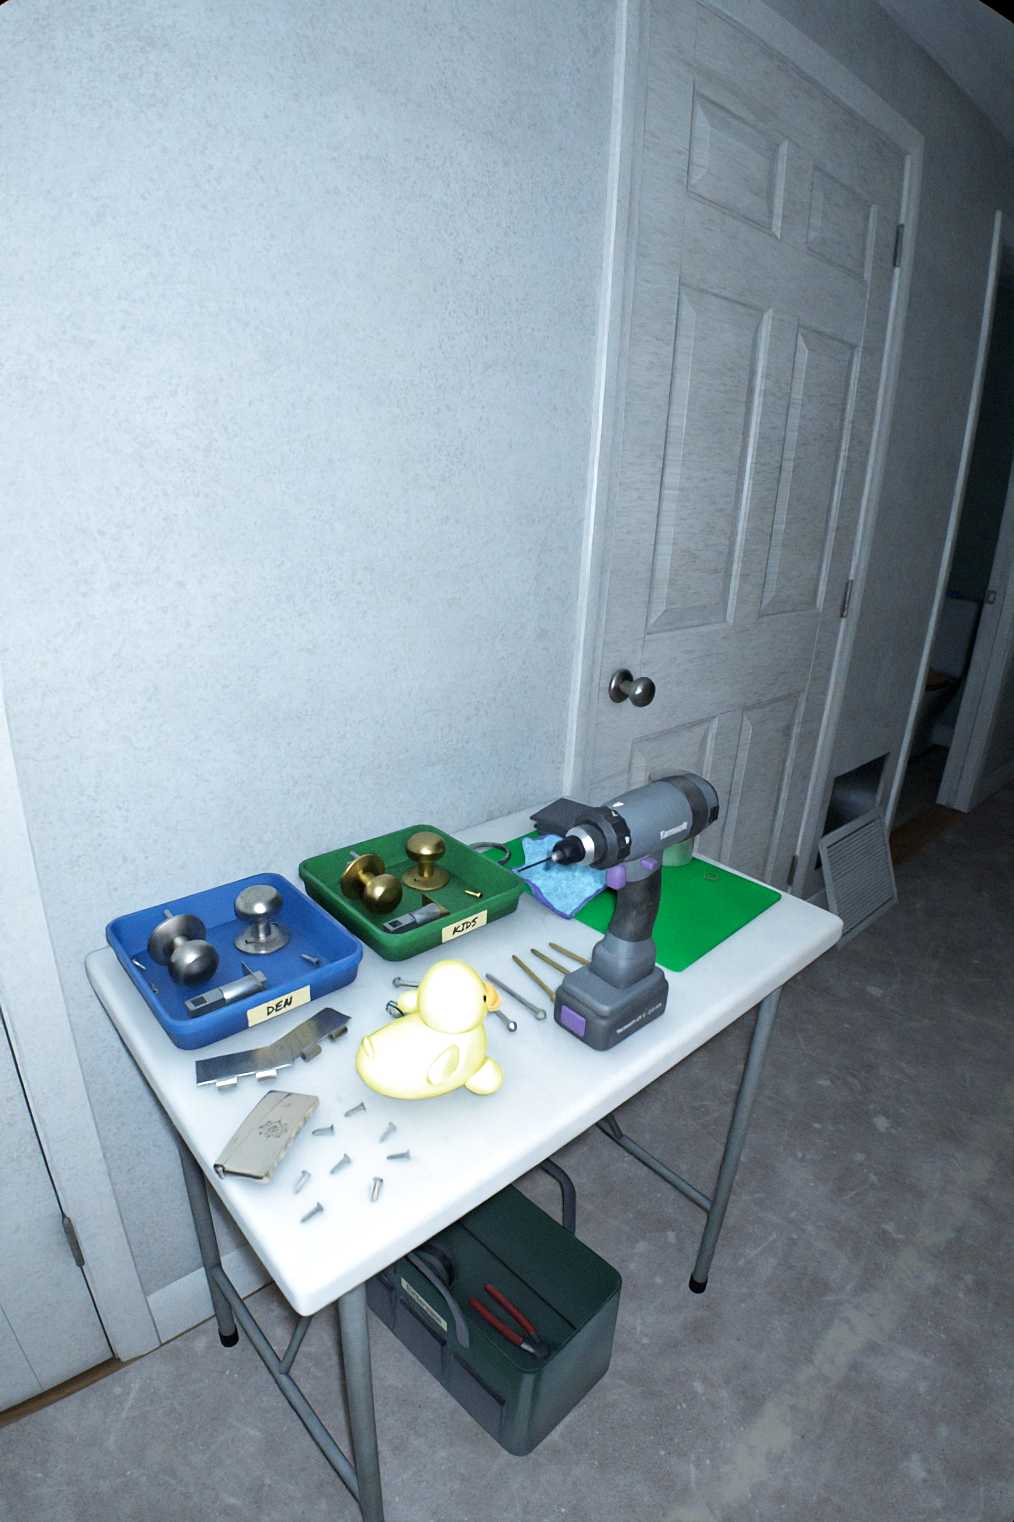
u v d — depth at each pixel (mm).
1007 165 1909
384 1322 1174
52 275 667
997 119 1778
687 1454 1020
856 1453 1006
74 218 661
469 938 937
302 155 776
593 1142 1590
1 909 807
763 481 1526
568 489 1185
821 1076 1786
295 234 802
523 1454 1015
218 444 825
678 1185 1259
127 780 872
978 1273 1287
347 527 959
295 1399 906
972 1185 1478
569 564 1236
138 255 710
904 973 2182
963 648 3832
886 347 1697
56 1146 930
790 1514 929
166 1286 1130
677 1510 944
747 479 1495
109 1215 1005
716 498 1442
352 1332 639
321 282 839
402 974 865
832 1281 1289
